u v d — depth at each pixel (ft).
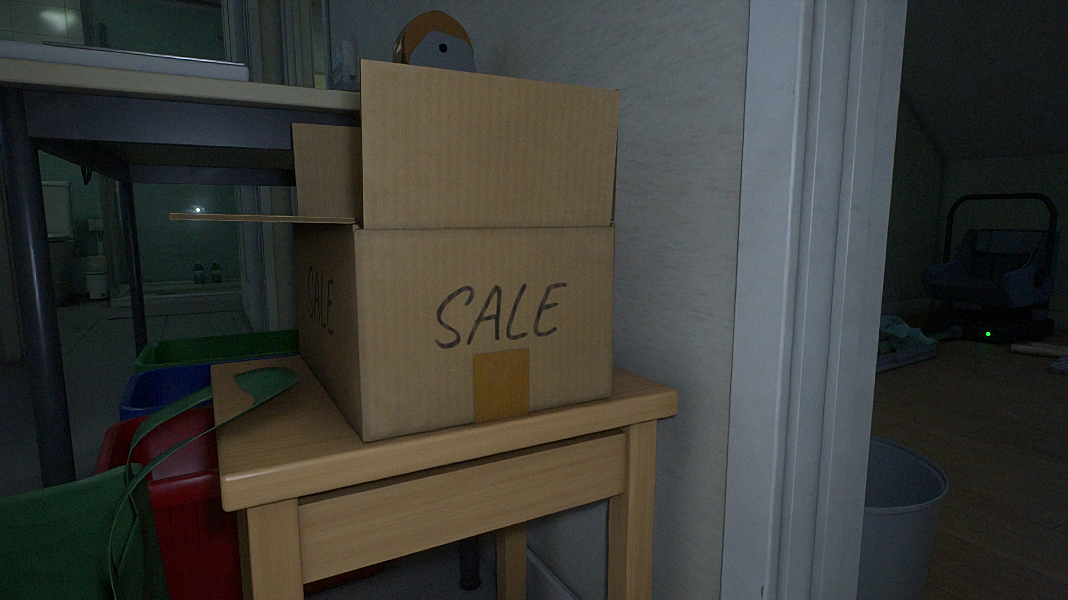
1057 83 8.741
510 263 1.511
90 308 12.162
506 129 1.435
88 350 8.462
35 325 2.083
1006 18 8.285
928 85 9.962
